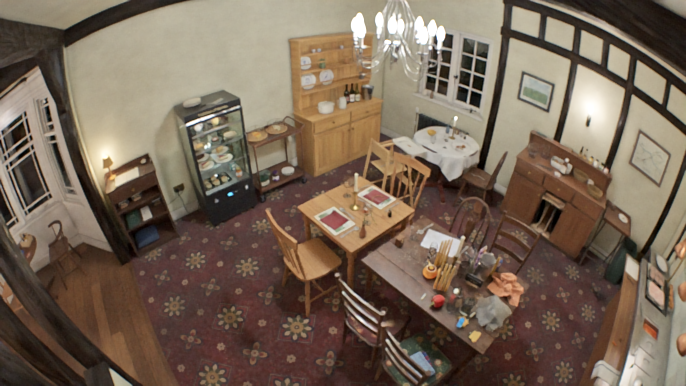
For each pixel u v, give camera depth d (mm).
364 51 4315
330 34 3763
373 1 3977
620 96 2092
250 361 2248
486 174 3703
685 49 310
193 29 2633
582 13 764
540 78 2921
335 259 2598
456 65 3891
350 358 2315
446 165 3525
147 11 2087
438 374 1750
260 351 2334
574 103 2695
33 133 2015
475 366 2172
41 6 491
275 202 3950
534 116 3240
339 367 2247
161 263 3041
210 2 2573
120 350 2085
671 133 1550
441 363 1815
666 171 1773
